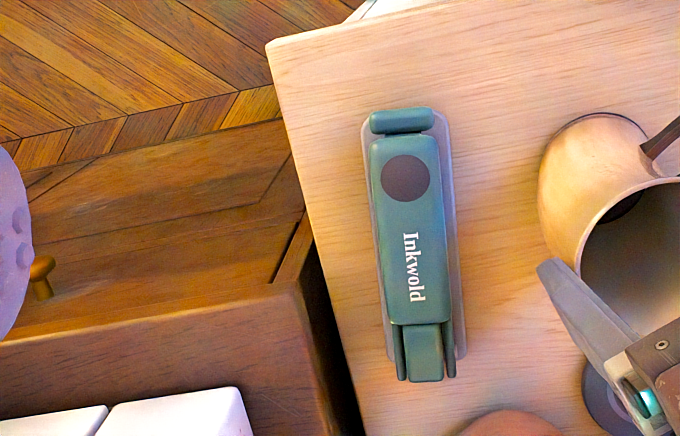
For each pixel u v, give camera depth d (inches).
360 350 20.29
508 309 19.52
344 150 18.53
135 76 48.61
